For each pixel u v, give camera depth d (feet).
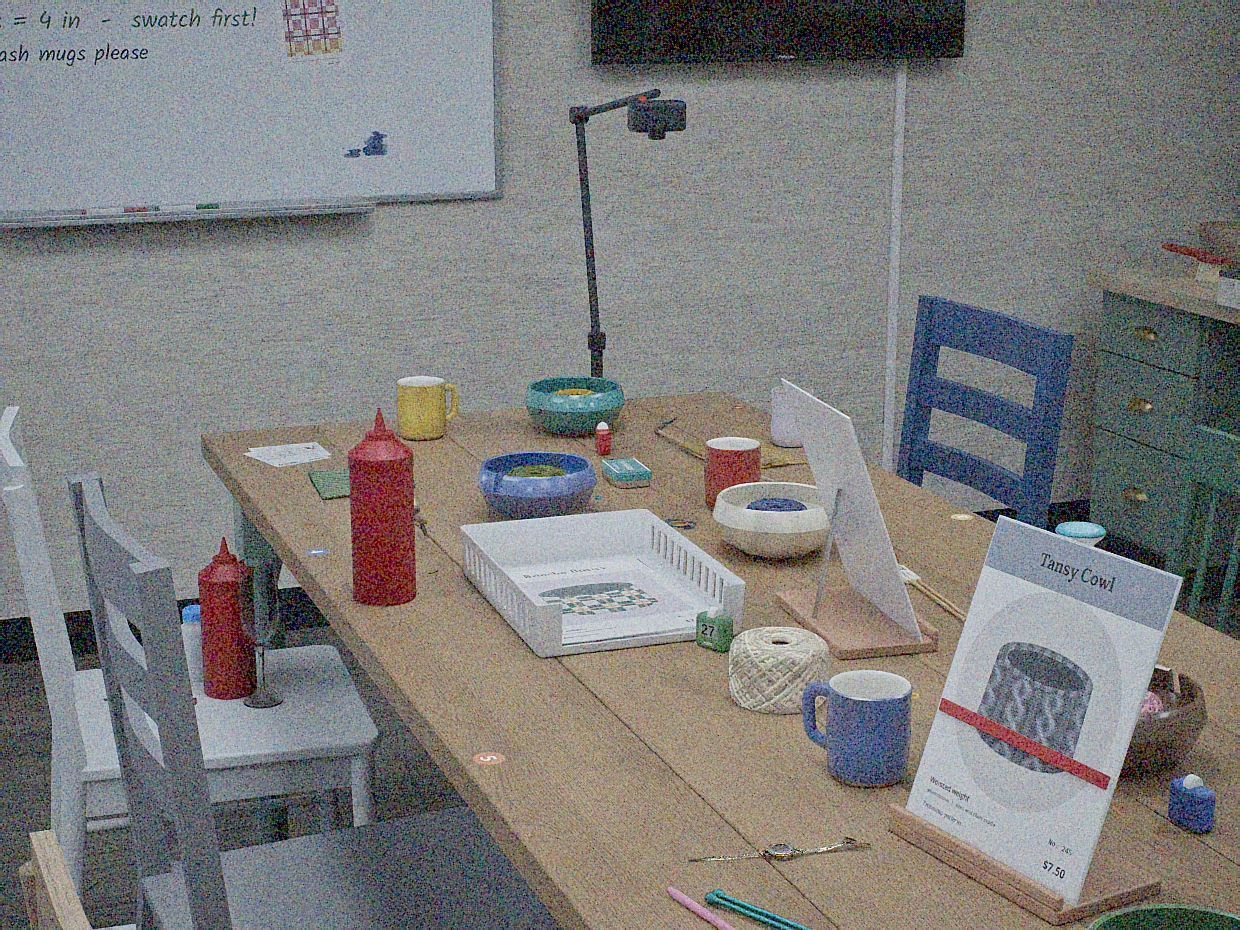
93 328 14.232
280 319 14.703
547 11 14.886
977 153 16.476
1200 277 15.846
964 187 16.507
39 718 13.507
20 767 12.692
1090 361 17.356
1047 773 5.558
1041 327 10.425
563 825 5.998
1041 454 10.339
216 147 14.206
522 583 8.223
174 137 14.085
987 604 5.883
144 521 14.689
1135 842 5.883
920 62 16.095
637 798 6.191
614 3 14.814
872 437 16.747
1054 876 5.460
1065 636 5.611
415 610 7.969
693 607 7.920
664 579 8.276
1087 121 16.783
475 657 7.435
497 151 14.938
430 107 14.695
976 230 16.643
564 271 15.415
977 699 5.834
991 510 17.331
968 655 5.901
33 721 13.455
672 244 15.686
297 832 11.751
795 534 8.452
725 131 15.625
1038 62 16.483
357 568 8.023
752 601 8.080
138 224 14.176
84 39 13.716
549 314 15.453
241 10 14.047
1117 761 5.368
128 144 13.983
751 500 8.940
